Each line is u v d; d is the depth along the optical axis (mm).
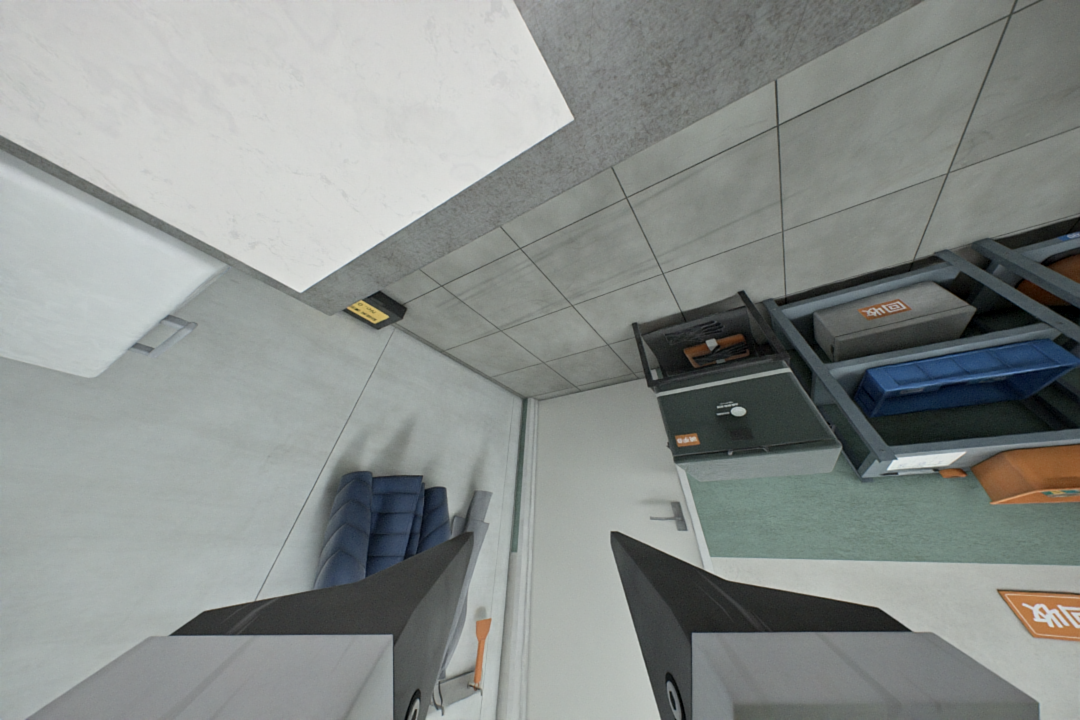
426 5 178
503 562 1638
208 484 875
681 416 1175
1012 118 816
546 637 1453
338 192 273
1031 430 1065
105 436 764
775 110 809
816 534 1167
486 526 1445
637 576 79
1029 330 920
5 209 314
